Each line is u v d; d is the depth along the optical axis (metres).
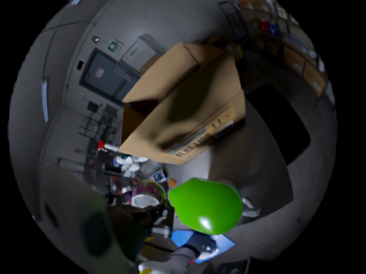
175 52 0.306
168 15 1.007
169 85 0.414
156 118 0.200
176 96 0.174
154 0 0.661
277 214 0.379
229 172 0.325
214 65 0.141
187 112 0.213
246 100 0.365
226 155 0.357
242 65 1.309
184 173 0.448
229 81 0.175
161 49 1.634
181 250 0.244
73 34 0.480
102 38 1.052
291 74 0.604
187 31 1.345
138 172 0.672
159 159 0.350
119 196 0.148
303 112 0.475
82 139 2.164
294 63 0.391
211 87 0.178
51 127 1.330
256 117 0.317
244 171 0.288
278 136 0.378
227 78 0.168
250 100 0.562
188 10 0.920
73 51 0.892
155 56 1.653
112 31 1.017
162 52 1.696
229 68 0.150
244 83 1.221
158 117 0.200
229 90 0.195
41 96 0.548
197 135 0.299
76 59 1.115
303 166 0.364
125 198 0.162
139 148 0.262
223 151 0.371
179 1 0.728
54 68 0.610
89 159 2.074
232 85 0.186
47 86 0.649
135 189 0.185
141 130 0.213
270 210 0.153
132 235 0.054
